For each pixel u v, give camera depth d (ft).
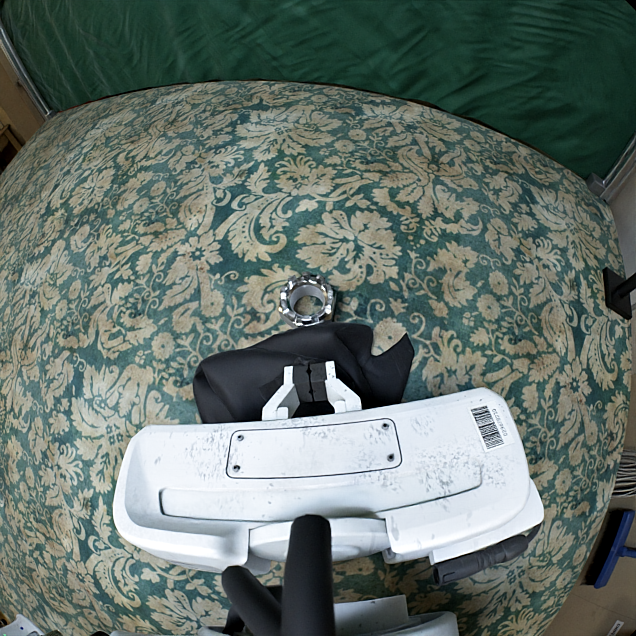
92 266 1.087
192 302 0.987
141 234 1.115
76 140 1.572
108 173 1.311
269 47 1.264
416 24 0.886
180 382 0.896
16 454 0.806
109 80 1.620
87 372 0.924
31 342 0.988
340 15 0.971
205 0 0.932
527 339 0.867
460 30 0.815
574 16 0.354
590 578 1.159
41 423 0.858
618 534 1.184
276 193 1.125
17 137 4.409
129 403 0.879
